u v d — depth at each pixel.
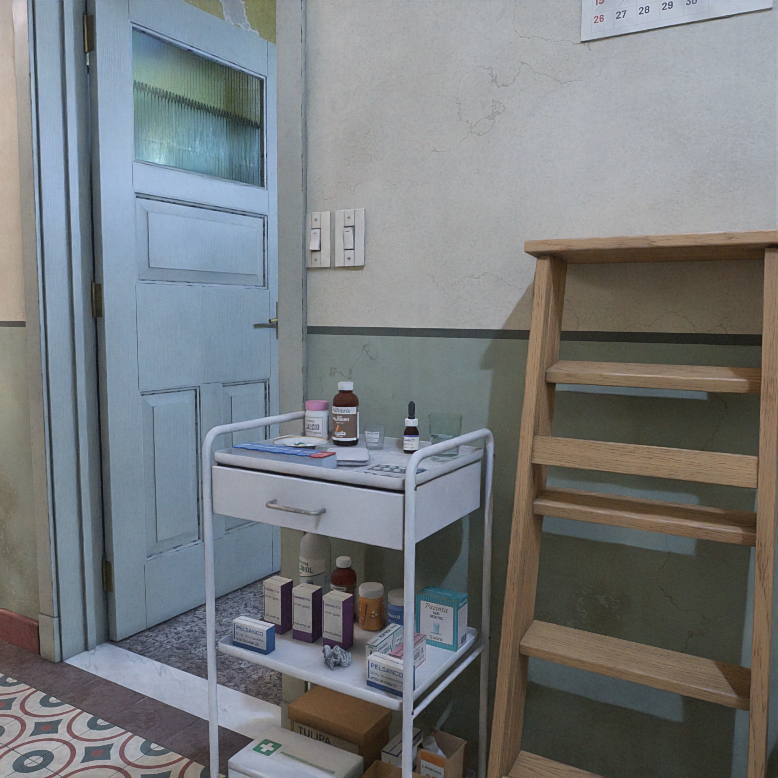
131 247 2.196
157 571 2.363
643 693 1.253
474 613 1.410
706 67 1.113
